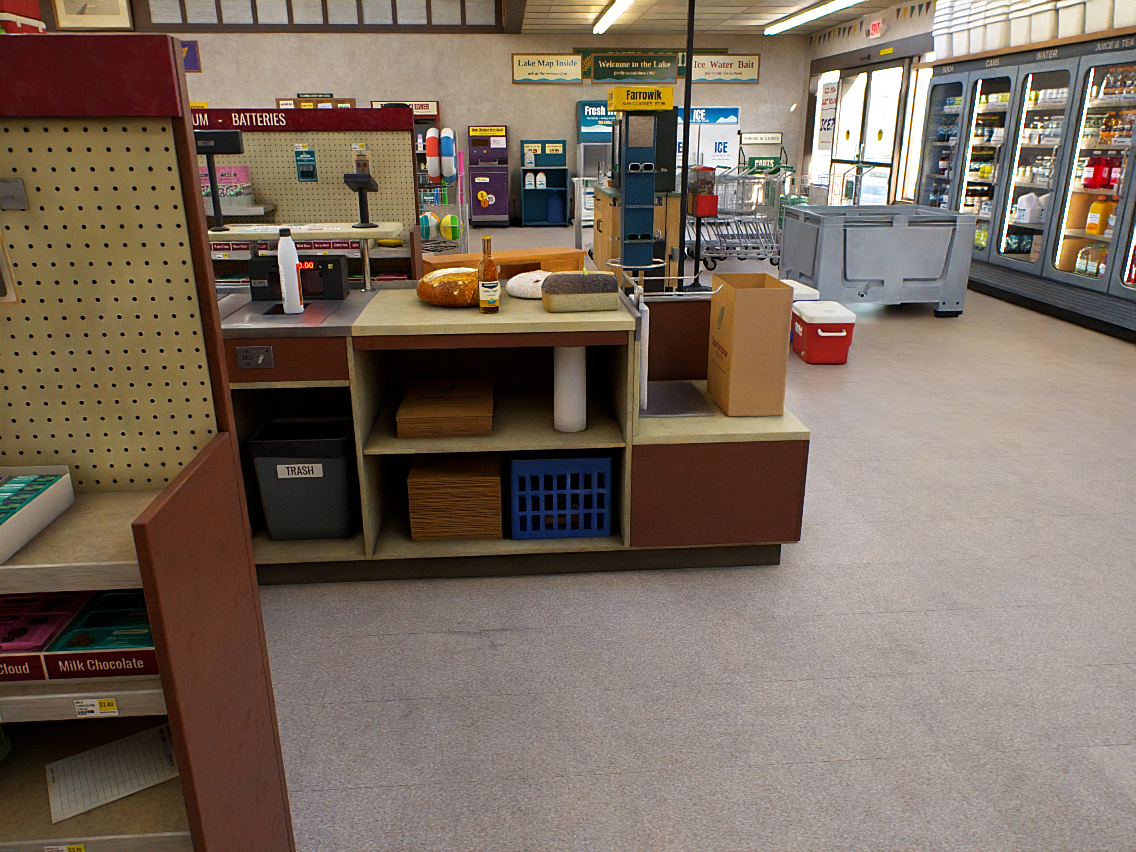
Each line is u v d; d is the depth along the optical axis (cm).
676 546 272.8
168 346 122.2
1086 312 618.0
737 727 205.4
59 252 116.9
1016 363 528.8
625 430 258.8
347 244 397.2
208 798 114.7
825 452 382.4
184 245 117.8
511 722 207.5
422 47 1267.4
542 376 311.4
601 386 314.3
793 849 170.3
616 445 258.9
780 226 1276.8
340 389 307.3
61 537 114.0
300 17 1242.0
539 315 252.0
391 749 198.5
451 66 1279.0
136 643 112.9
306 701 215.5
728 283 291.0
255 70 1260.8
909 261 642.2
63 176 113.7
